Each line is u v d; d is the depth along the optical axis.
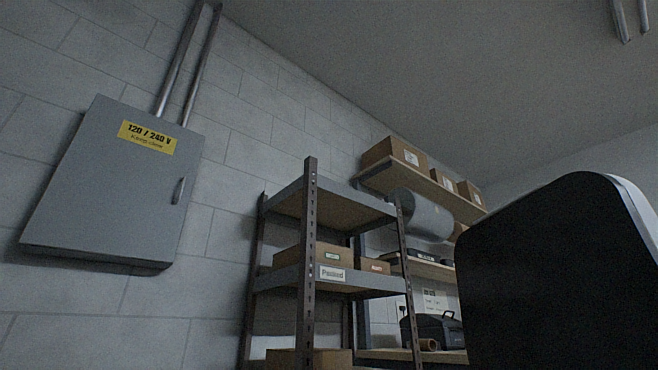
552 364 0.421
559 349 0.411
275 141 1.431
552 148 2.629
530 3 1.475
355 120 2.019
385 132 2.257
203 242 1.019
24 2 0.919
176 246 0.861
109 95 0.988
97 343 0.746
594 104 2.129
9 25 0.870
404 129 2.368
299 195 1.109
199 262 0.985
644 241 0.327
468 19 1.547
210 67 1.327
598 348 0.362
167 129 0.975
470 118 2.255
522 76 1.892
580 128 2.377
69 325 0.724
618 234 0.353
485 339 0.558
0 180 0.736
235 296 1.024
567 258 0.413
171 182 0.920
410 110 2.169
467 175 3.062
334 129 1.809
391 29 1.594
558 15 1.532
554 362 0.418
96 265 0.801
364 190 1.785
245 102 1.392
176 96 1.157
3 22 0.862
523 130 2.393
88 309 0.758
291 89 1.667
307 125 1.644
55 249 0.694
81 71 0.957
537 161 2.825
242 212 1.165
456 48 1.703
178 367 0.841
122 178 0.831
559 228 0.432
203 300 0.950
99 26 1.052
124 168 0.844
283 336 1.089
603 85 1.967
